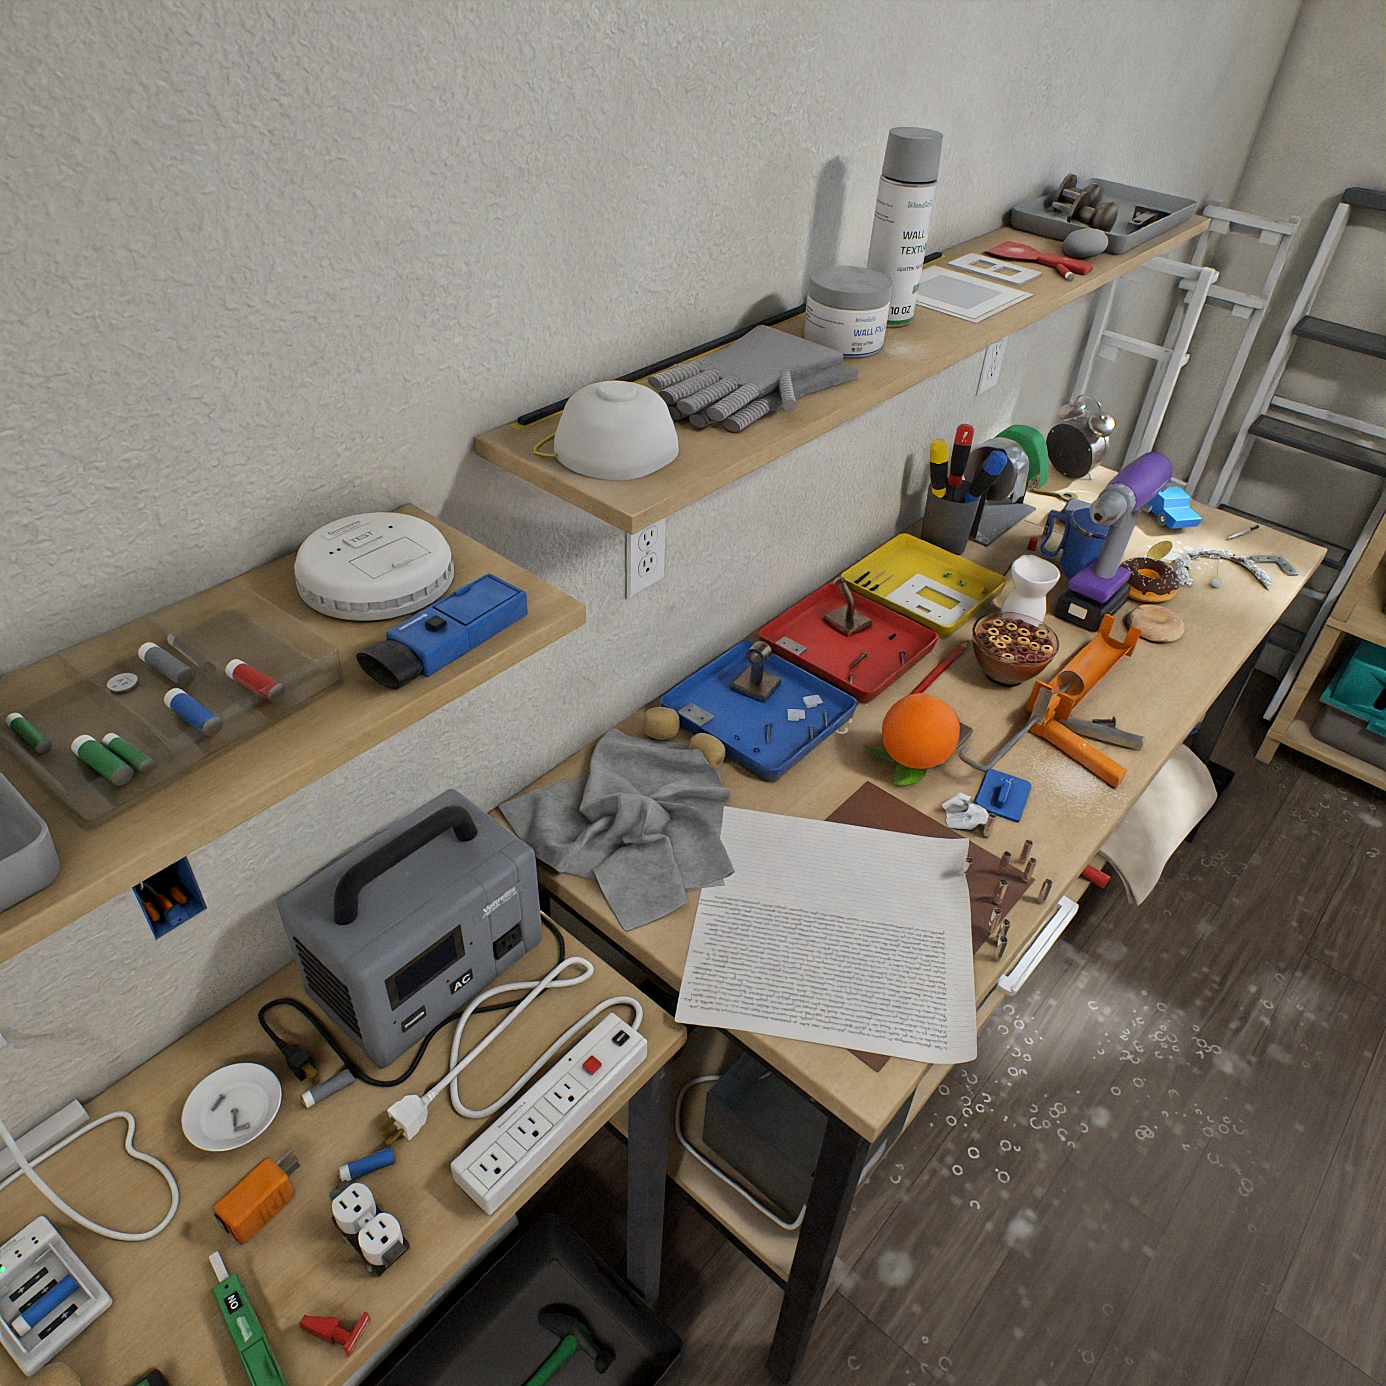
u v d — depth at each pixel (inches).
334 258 32.30
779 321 50.32
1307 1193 71.75
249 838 40.43
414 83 31.71
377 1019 39.40
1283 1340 64.54
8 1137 33.47
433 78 32.10
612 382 38.19
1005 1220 69.35
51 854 24.08
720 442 40.36
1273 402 102.95
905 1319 64.42
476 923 41.61
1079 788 54.89
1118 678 62.37
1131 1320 65.00
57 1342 33.42
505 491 42.51
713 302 47.13
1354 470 102.11
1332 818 100.05
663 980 48.51
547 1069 42.00
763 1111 61.78
